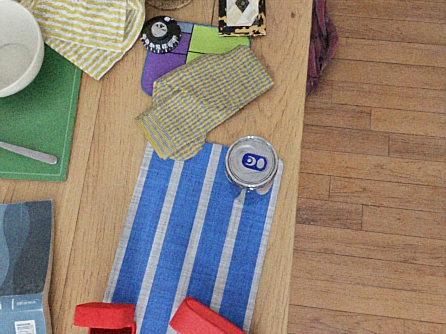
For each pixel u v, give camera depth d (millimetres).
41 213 573
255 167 422
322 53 1358
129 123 606
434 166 1310
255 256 555
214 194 575
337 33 1425
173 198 577
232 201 572
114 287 555
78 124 610
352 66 1396
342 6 1446
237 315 540
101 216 578
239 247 558
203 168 584
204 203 573
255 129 595
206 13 639
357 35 1420
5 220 573
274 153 422
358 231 1278
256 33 613
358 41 1415
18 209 576
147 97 614
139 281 555
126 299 551
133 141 600
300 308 1238
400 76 1380
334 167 1325
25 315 521
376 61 1396
